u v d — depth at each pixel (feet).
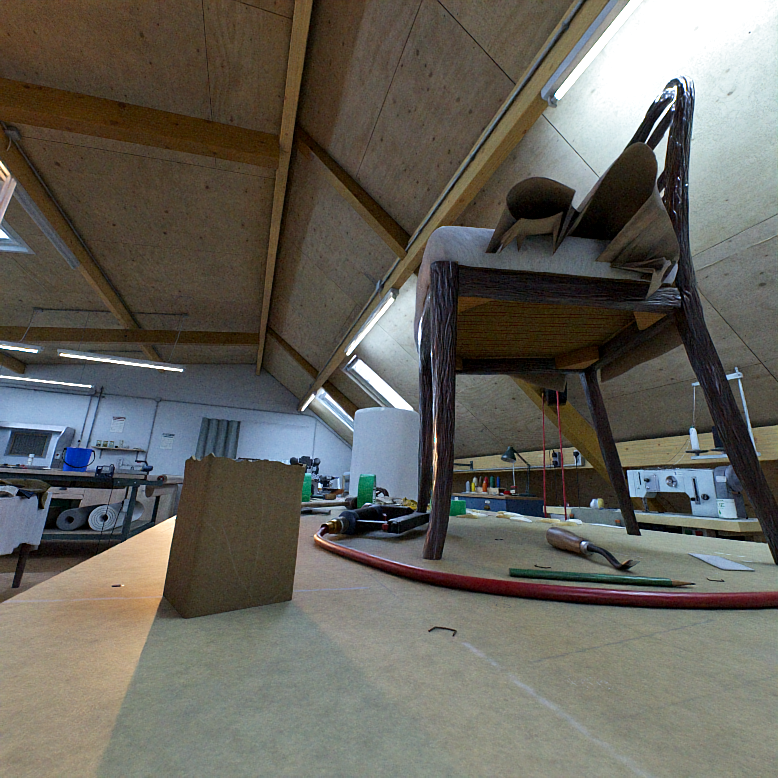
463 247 1.771
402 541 1.869
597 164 5.536
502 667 0.568
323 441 26.844
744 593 0.920
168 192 10.234
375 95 6.864
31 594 0.798
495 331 2.519
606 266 1.824
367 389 17.976
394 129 7.135
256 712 0.430
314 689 0.486
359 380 17.762
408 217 8.518
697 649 0.655
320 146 8.563
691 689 0.516
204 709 0.431
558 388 2.977
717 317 6.040
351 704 0.456
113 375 23.015
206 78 7.433
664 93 2.321
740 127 4.359
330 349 16.824
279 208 10.137
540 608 0.868
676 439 8.163
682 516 5.984
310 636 0.657
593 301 1.820
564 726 0.426
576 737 0.407
